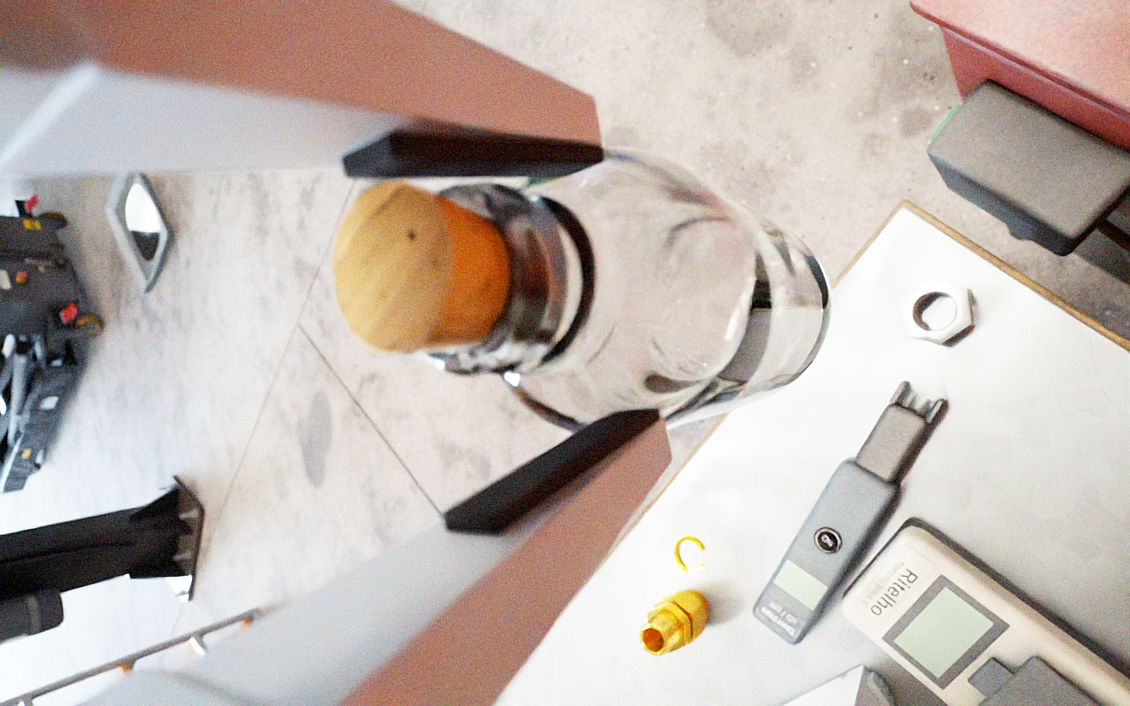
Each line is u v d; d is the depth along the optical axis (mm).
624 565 447
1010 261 1029
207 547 2756
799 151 1208
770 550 385
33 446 3643
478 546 53
